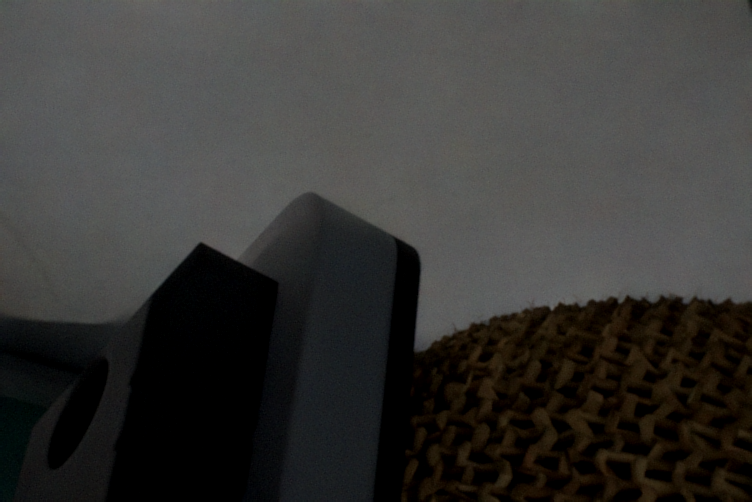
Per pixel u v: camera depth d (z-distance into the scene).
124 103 0.188
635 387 0.097
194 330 0.096
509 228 0.213
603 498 0.093
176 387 0.093
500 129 0.195
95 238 0.211
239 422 0.094
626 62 0.185
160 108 0.189
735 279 0.226
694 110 0.193
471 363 0.103
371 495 0.091
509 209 0.209
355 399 0.094
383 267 0.101
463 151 0.198
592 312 0.104
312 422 0.091
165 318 0.095
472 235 0.214
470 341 0.106
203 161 0.198
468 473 0.097
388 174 0.201
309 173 0.201
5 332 0.230
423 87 0.187
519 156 0.199
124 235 0.211
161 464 0.090
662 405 0.095
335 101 0.189
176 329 0.095
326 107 0.190
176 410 0.092
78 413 0.101
